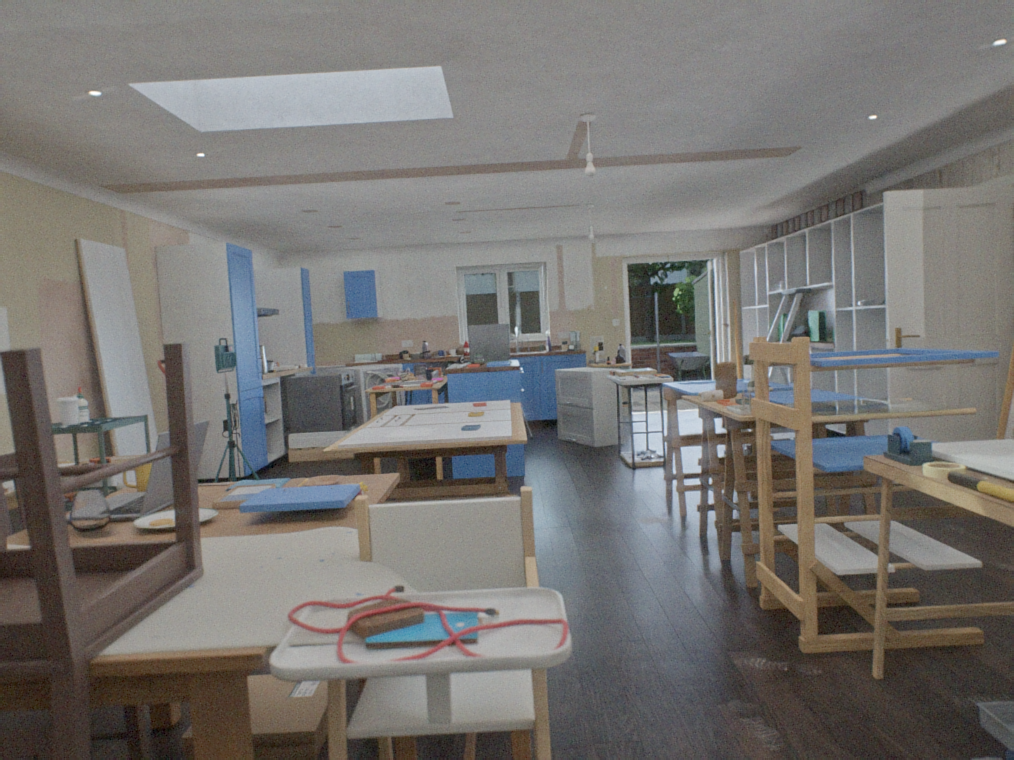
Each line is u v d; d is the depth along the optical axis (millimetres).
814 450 2936
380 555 1522
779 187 6958
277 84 4144
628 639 2878
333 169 5250
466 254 9933
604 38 3137
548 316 10135
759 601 3192
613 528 4473
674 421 4783
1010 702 2145
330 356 10025
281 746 2157
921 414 2633
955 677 2443
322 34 2940
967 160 5576
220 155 4700
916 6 2983
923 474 2078
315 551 1600
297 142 4495
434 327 9997
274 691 2405
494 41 3105
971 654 2600
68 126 3938
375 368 8668
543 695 1211
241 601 1314
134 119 3881
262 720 2223
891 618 2421
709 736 2175
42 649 1056
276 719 2224
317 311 9986
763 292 9266
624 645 2826
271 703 2325
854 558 2718
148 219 6278
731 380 3959
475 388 6204
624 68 3516
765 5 2895
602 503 5124
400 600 1208
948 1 2951
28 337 4620
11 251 4504
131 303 5767
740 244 9918
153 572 1308
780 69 3651
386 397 8794
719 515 3842
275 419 7455
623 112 4239
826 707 2300
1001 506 1729
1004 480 1956
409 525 1518
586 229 9174
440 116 4154
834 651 2679
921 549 2788
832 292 7975
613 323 9981
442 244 9840
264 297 8780
